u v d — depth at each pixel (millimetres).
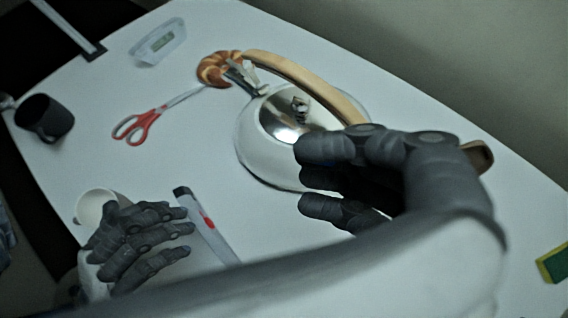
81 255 298
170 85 551
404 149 101
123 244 300
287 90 369
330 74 532
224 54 534
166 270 413
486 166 396
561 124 416
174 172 478
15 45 1829
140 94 550
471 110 580
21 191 1294
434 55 526
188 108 526
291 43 570
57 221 1214
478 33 406
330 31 700
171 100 528
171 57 583
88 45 579
